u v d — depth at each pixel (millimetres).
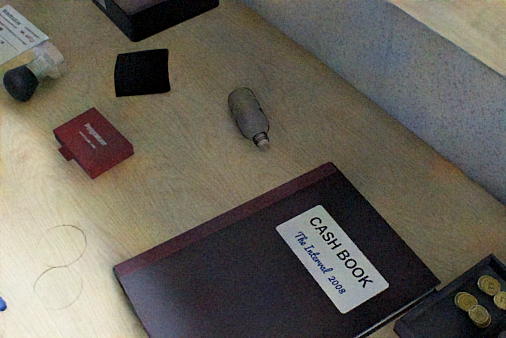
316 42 969
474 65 723
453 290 698
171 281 696
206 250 722
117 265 710
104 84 945
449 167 828
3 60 989
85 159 822
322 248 722
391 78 863
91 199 801
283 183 814
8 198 804
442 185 808
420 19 423
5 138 875
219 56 983
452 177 816
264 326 659
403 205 788
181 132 876
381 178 817
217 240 731
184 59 980
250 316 667
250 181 817
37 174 830
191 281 696
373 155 843
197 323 662
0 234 766
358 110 900
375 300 676
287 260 712
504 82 697
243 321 663
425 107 833
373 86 905
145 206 793
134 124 888
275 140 864
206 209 789
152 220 779
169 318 666
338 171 797
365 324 658
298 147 855
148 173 829
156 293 686
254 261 712
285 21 1011
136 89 930
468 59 727
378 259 711
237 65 968
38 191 811
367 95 927
